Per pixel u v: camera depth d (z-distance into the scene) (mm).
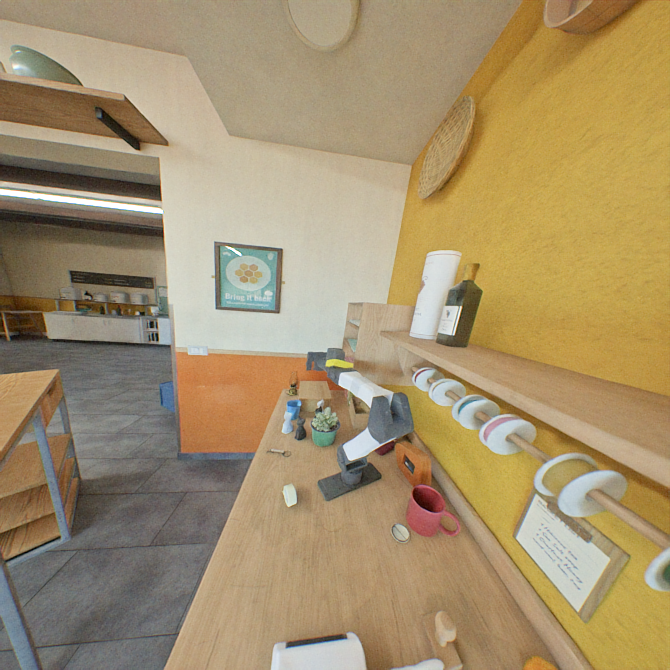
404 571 440
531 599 380
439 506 542
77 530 1068
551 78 465
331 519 534
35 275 4543
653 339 286
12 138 1057
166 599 853
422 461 629
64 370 3008
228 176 1166
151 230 3952
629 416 197
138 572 928
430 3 583
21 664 606
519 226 504
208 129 1106
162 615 810
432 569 447
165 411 2184
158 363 3602
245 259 1271
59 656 704
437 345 531
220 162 1146
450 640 323
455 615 381
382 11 606
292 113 958
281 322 1397
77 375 2877
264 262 1285
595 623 312
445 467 674
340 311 1417
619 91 349
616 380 317
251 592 390
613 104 354
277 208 1228
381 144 1099
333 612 373
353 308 1187
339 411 1077
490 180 612
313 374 1512
